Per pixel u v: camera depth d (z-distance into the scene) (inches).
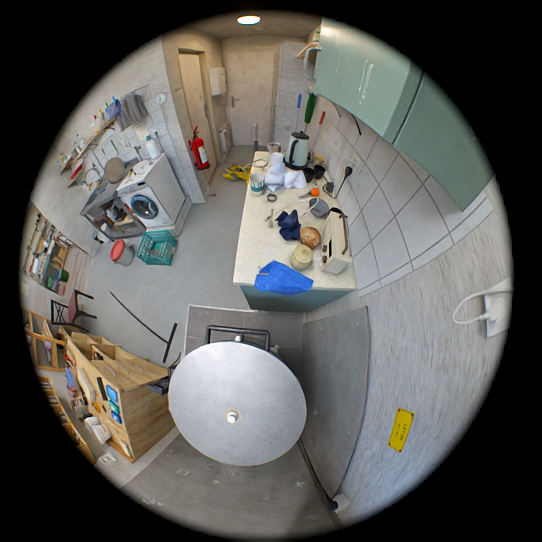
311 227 24.32
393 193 12.84
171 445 20.03
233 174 75.89
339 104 5.56
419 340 8.88
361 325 18.99
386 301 15.40
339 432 15.96
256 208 27.53
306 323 48.19
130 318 51.05
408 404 7.11
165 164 42.62
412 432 4.32
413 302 10.70
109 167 26.75
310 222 26.87
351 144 20.02
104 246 64.19
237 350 21.03
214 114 54.90
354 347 19.80
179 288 57.50
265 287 22.28
